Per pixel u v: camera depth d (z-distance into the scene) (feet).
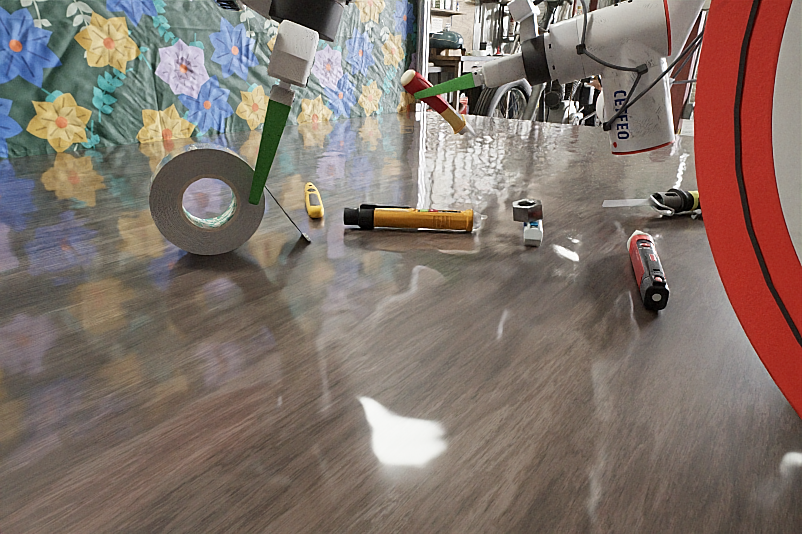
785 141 0.219
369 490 0.774
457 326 1.244
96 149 3.292
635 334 1.225
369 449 0.853
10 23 2.844
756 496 0.778
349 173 2.790
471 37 20.179
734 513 0.748
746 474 0.819
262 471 0.804
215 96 3.910
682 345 1.182
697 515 0.744
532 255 1.696
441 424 0.914
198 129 3.866
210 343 1.151
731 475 0.816
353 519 0.725
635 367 1.095
